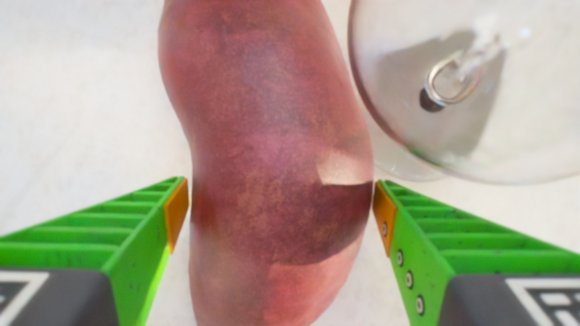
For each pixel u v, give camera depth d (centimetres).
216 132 11.6
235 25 11.5
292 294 12.1
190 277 14.1
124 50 20.0
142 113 19.4
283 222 11.3
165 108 19.5
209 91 11.5
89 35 20.2
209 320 13.6
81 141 19.2
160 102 19.5
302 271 11.8
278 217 11.3
